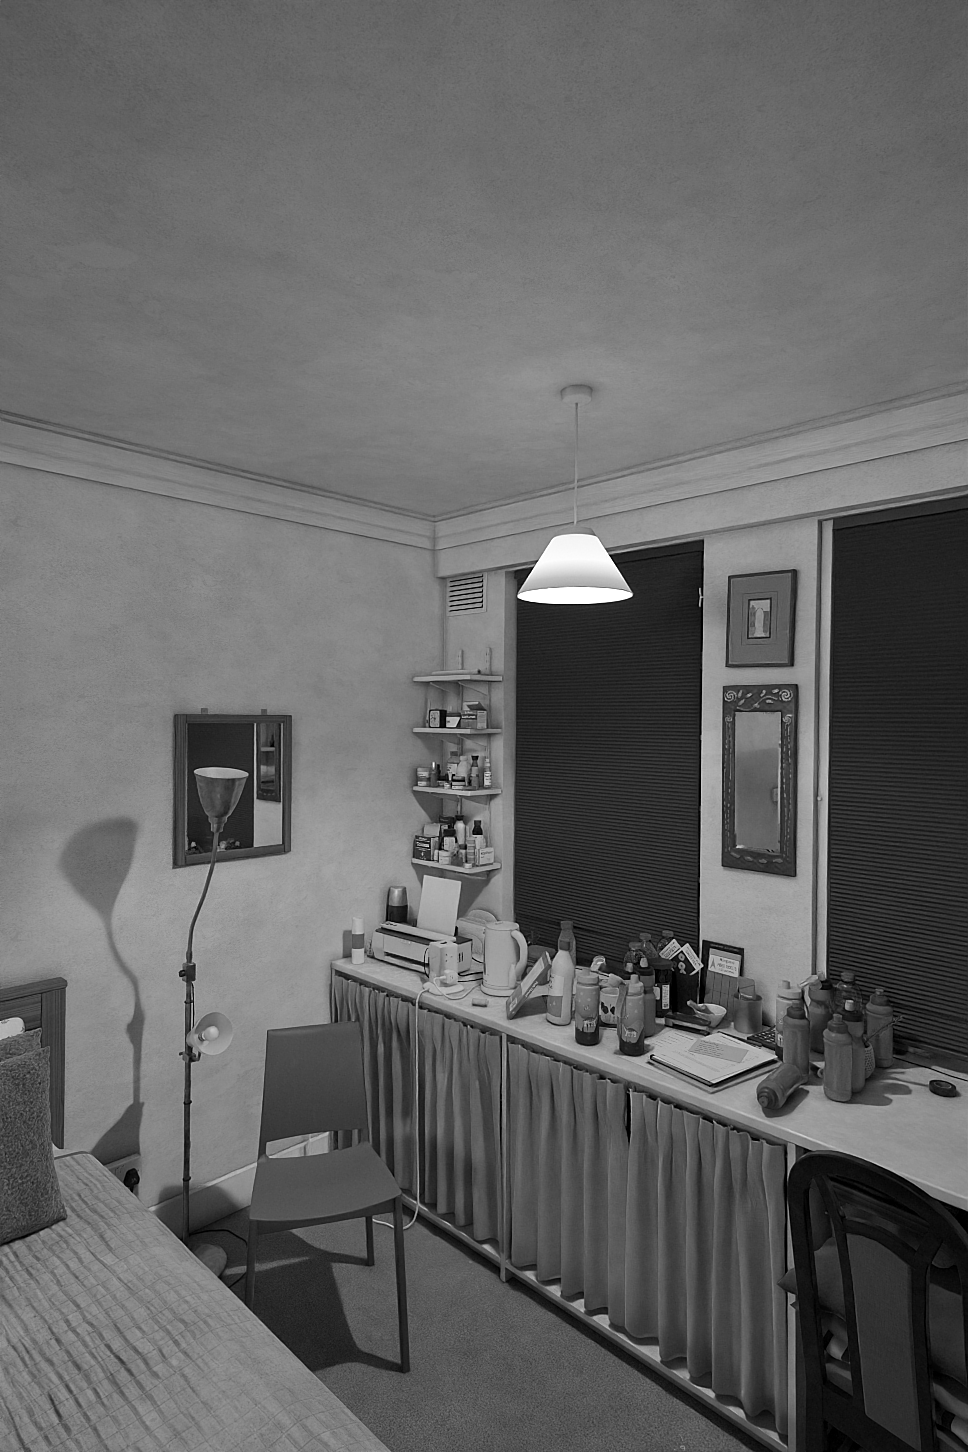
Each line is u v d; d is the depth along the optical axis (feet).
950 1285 6.018
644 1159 7.671
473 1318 8.363
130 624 9.139
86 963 8.876
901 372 6.900
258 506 10.179
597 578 6.871
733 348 6.449
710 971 9.261
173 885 9.534
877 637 8.210
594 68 3.719
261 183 4.520
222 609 9.904
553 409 7.717
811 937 8.564
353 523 11.192
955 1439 5.354
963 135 4.152
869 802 8.261
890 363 6.727
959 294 5.660
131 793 9.176
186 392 7.408
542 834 11.279
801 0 3.386
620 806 10.370
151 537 9.290
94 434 8.516
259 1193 7.762
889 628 8.125
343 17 3.469
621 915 10.354
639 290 5.588
